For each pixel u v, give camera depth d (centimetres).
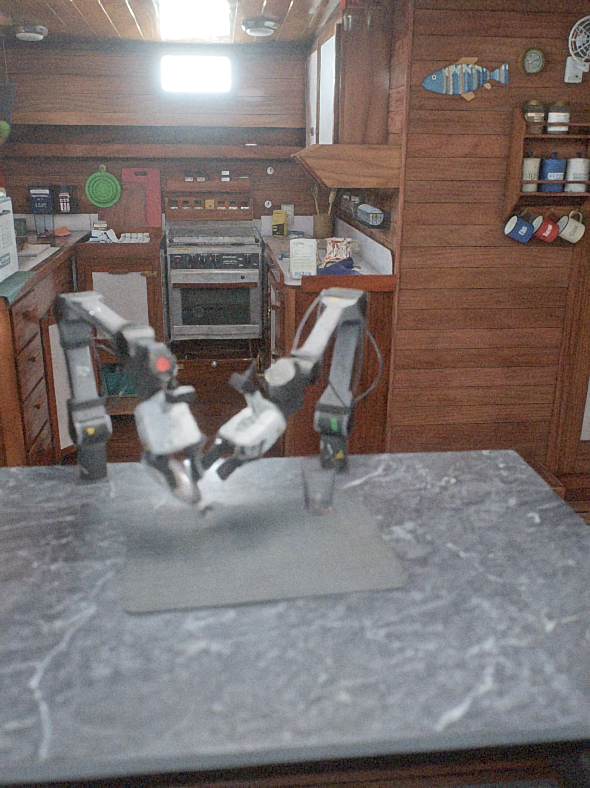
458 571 138.8
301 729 101.2
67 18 341.8
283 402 148.0
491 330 322.9
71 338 165.9
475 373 328.7
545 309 322.2
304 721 102.6
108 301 402.2
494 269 314.1
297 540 148.1
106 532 151.2
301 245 310.8
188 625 122.6
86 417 169.2
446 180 300.0
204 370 431.8
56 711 104.0
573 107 295.7
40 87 402.2
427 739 100.8
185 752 97.2
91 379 169.4
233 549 144.7
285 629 121.9
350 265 330.8
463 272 313.1
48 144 412.0
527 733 102.4
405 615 125.8
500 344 325.4
